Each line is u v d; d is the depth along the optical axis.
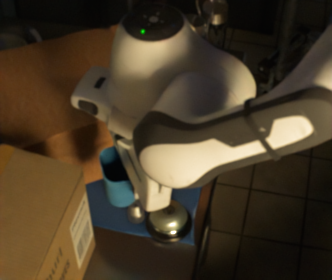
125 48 0.712
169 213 1.114
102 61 1.182
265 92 2.397
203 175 0.688
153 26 0.706
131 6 2.956
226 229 2.211
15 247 0.841
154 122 0.678
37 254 0.841
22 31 1.477
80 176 0.947
